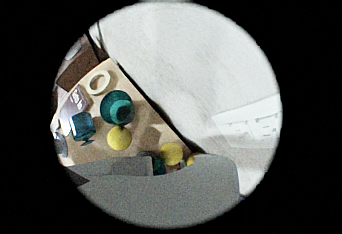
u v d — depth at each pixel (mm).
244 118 66
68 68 194
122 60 245
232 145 106
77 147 185
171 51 90
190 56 78
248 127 64
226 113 85
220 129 111
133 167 62
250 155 83
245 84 51
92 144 207
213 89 86
